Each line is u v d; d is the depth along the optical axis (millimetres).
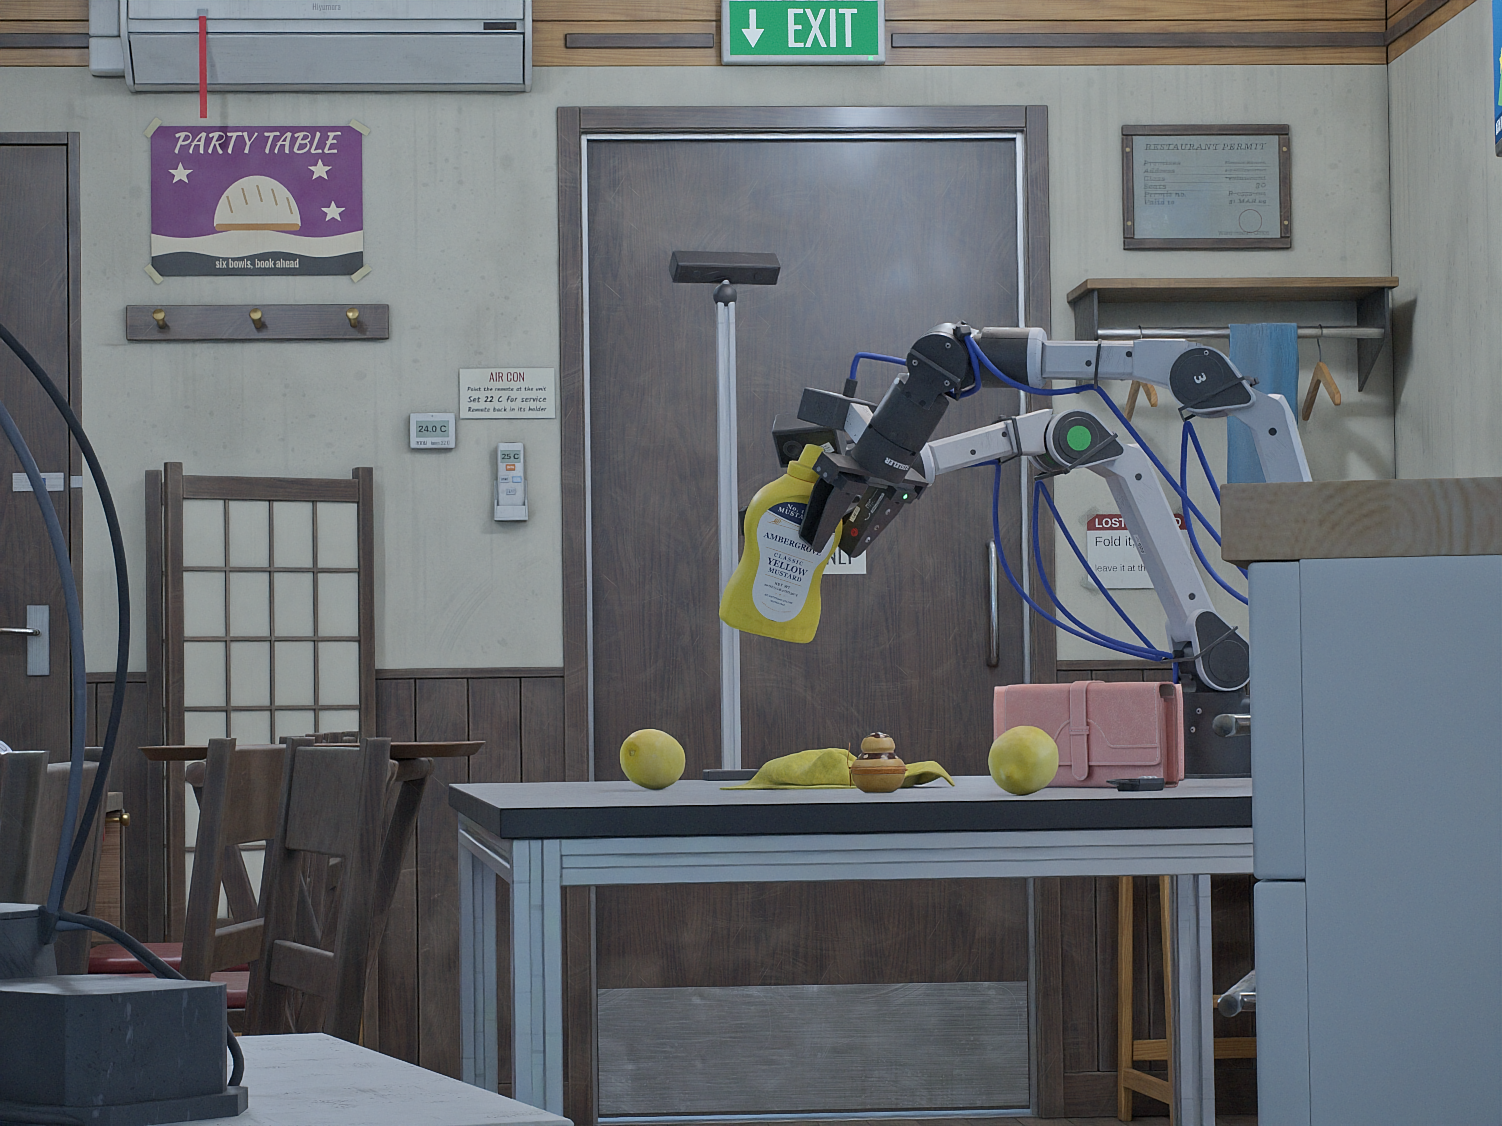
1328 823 1879
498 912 7676
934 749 7812
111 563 7652
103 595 7648
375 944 5164
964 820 3185
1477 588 1868
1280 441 3583
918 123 7790
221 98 7704
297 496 7536
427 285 7717
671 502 7795
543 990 3152
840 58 7750
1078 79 7825
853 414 3724
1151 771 3600
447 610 7694
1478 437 7188
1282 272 7839
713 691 7786
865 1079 7774
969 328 3643
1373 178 7859
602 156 7813
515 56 7593
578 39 7747
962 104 7807
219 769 4203
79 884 2779
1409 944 1869
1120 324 7811
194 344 7681
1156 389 7811
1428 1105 1864
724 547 4341
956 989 7794
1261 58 7853
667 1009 7752
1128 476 4056
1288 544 1888
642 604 7783
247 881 4785
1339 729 1879
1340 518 1883
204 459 7673
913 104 7800
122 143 7687
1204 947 4384
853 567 7815
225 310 7667
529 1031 3148
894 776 3523
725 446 4347
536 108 7747
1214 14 7850
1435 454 7511
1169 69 7839
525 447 7718
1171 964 4412
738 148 7833
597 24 7761
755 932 7772
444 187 7728
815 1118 7755
